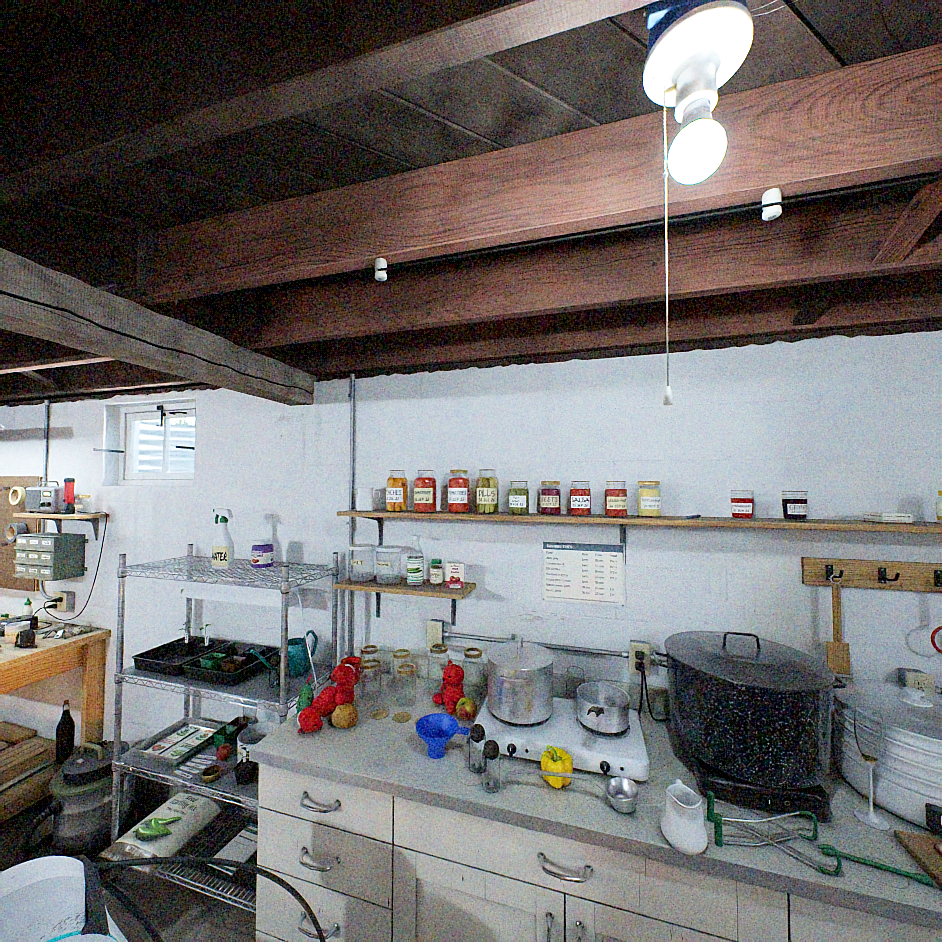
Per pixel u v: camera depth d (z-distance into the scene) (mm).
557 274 1242
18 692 2561
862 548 1353
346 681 1512
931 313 1300
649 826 998
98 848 1945
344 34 525
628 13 632
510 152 876
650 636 1530
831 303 1377
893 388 1341
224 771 1725
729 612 1458
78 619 2424
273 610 2023
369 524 1884
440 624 1712
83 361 1801
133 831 1787
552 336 1643
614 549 1568
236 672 1681
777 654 1148
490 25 480
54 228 1173
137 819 2114
